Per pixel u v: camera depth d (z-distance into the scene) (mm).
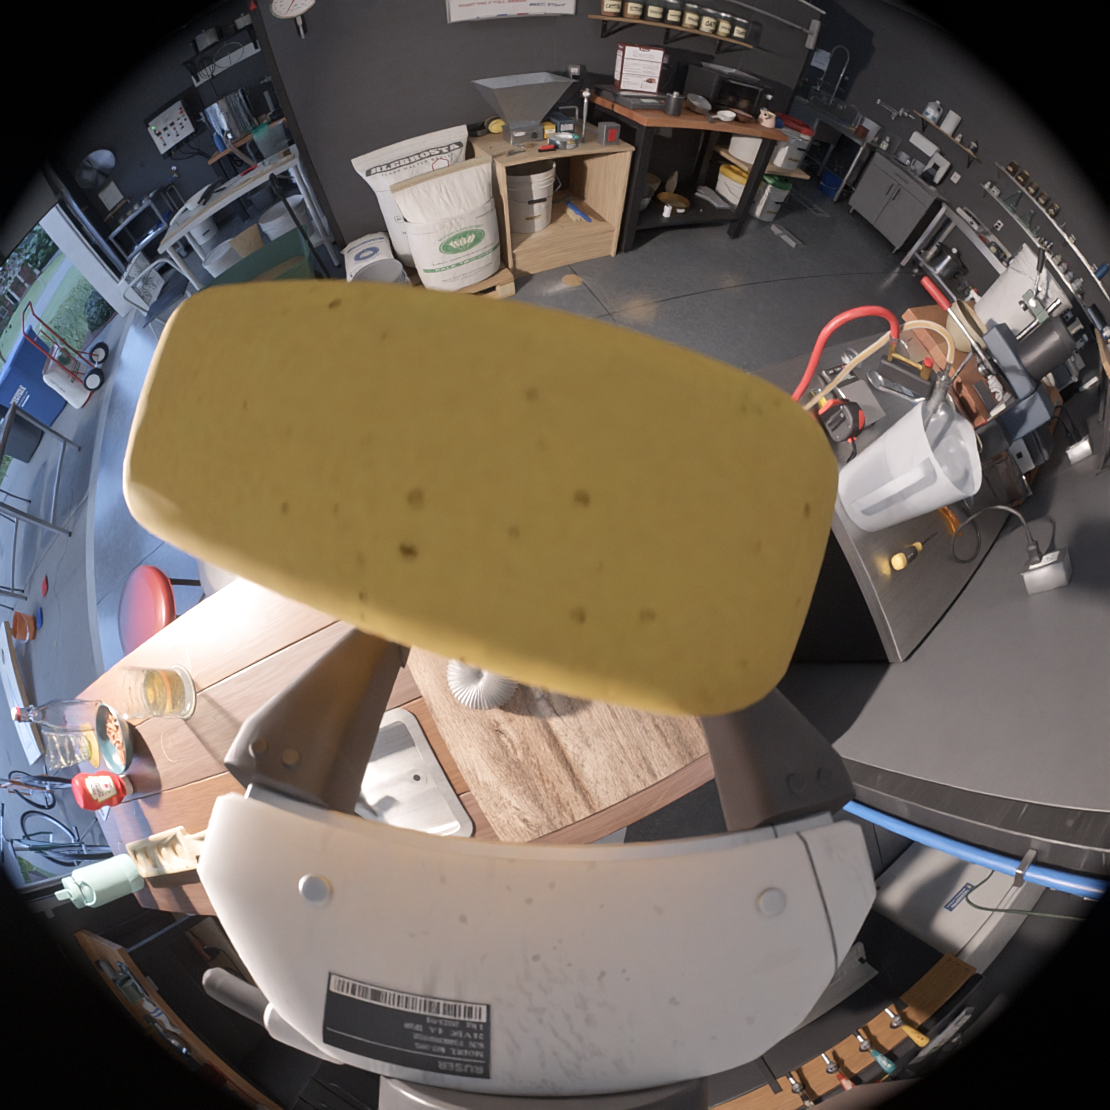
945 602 593
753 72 1017
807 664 920
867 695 574
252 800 50
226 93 934
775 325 1815
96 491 1493
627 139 1534
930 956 404
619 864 52
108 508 1467
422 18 505
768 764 72
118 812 355
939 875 792
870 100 1273
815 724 612
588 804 448
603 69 1018
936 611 588
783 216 2186
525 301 1778
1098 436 376
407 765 476
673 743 469
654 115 1034
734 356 1736
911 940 546
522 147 1150
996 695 292
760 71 1000
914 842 1109
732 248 1984
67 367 1312
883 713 486
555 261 1806
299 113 723
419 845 58
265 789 59
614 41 836
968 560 610
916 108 929
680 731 473
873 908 924
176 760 417
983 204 1128
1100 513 263
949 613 585
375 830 58
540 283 1815
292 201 1446
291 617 493
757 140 1387
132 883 272
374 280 1505
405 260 1599
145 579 760
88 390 1614
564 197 1744
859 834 52
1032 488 646
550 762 461
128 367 1756
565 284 1816
